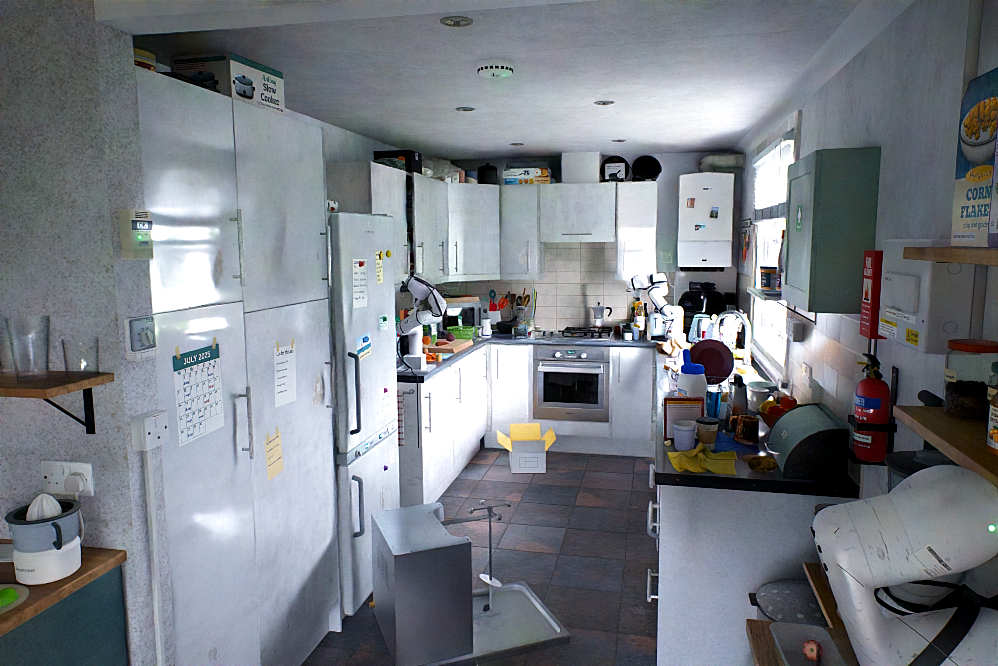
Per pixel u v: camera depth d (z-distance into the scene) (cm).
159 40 243.5
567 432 549.7
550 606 323.5
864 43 228.7
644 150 548.0
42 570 160.7
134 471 178.7
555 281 598.0
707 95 340.1
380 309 326.2
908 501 68.7
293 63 274.9
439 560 270.5
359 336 303.7
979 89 115.8
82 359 175.6
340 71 287.9
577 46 252.5
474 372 520.6
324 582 287.8
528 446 500.8
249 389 224.5
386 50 256.5
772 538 227.7
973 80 119.0
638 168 568.2
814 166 214.2
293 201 256.6
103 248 170.4
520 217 565.4
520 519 424.1
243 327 227.1
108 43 167.6
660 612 238.8
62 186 170.7
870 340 206.8
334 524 295.6
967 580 78.0
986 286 140.8
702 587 234.6
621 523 417.4
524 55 264.3
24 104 170.1
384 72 289.9
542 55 264.4
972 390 120.1
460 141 492.2
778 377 353.4
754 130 448.2
